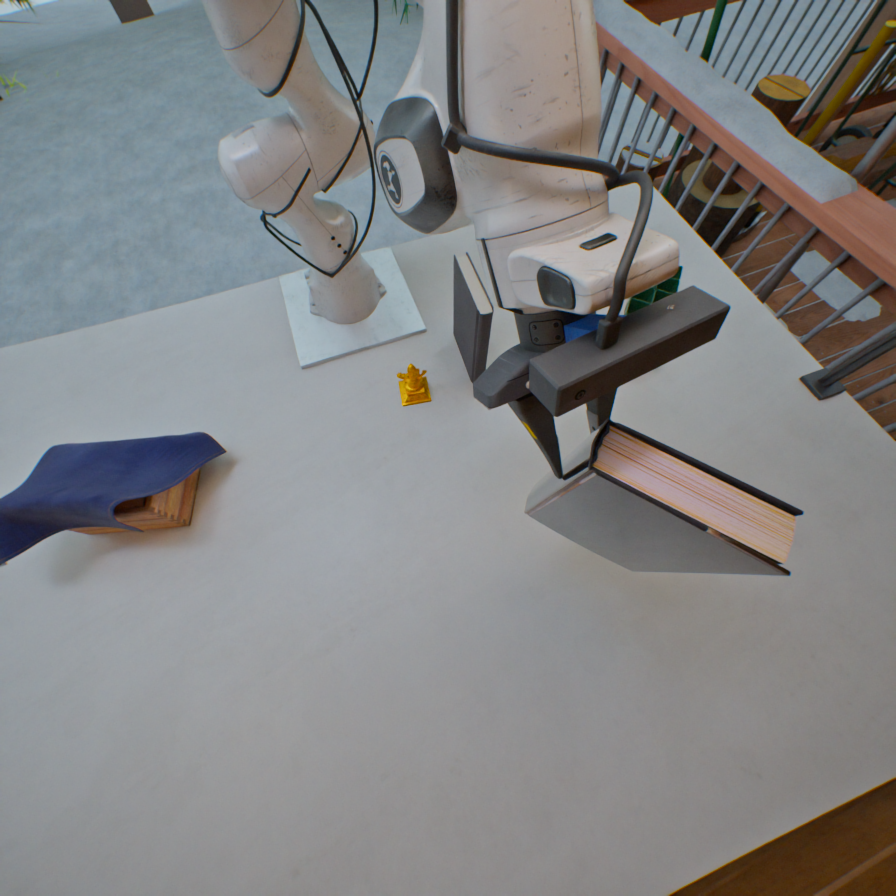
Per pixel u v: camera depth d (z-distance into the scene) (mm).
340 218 736
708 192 1891
